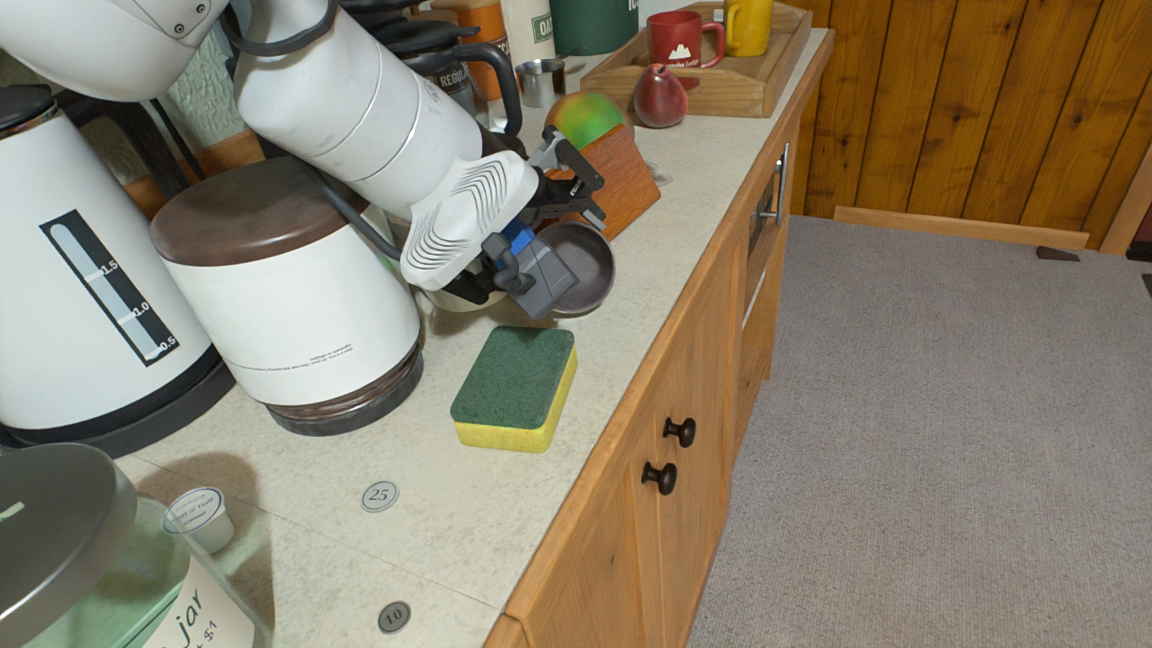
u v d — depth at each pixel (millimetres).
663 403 600
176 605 246
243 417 458
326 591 341
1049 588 1199
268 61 267
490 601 329
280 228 341
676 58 892
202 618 259
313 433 431
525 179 318
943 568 1249
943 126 2029
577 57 1160
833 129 2175
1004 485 1388
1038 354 1704
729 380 966
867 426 1556
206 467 422
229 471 417
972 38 1856
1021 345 1738
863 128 2133
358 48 276
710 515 1093
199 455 432
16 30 198
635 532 602
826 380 1697
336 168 305
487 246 329
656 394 476
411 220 359
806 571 1269
